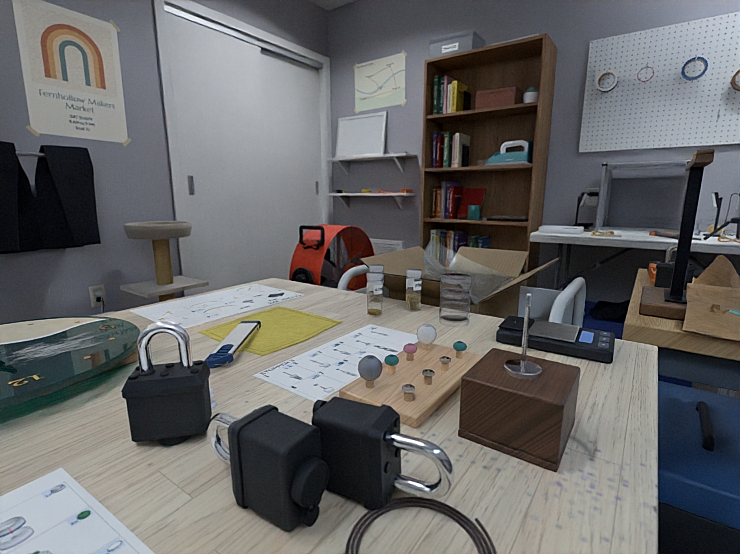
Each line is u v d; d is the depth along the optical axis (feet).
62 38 6.200
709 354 1.691
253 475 0.714
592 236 6.255
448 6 8.851
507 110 7.822
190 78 7.962
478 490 0.803
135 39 7.035
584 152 7.803
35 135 6.074
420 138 9.791
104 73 6.711
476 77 8.671
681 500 2.018
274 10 9.343
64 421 1.049
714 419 2.536
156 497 0.785
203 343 1.597
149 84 7.311
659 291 2.174
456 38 8.032
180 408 0.922
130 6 6.910
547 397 0.847
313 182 11.317
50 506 0.760
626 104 7.284
